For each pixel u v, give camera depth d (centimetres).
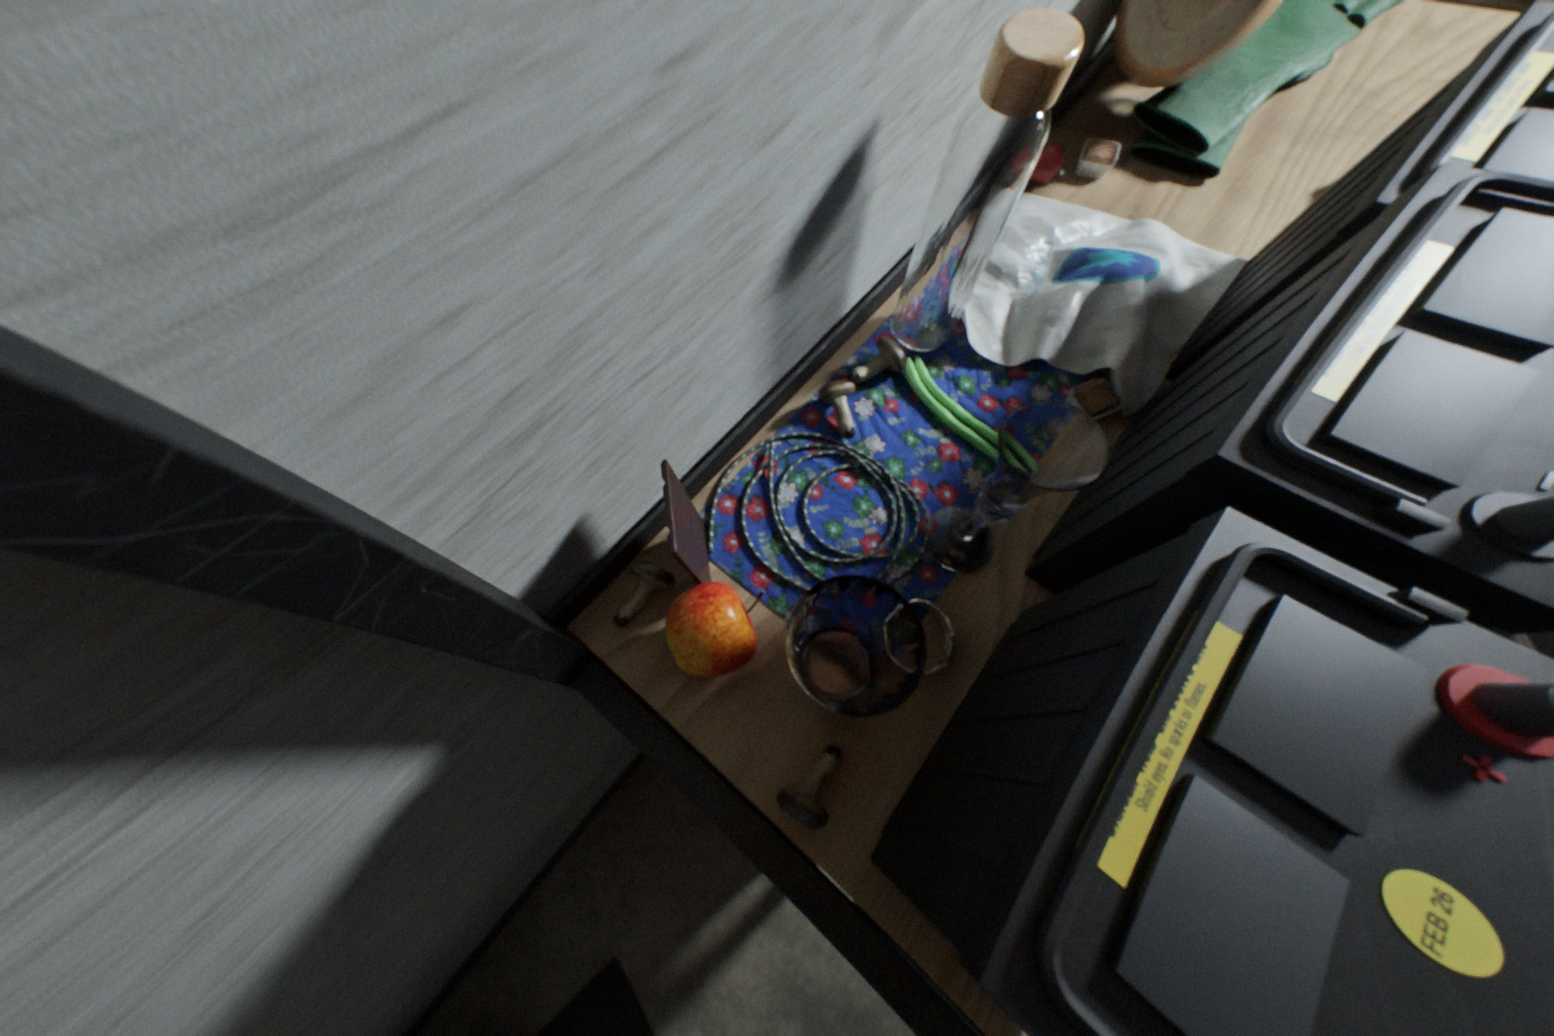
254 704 26.2
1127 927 19.6
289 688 27.1
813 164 34.3
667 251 28.4
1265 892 20.0
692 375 38.0
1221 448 27.3
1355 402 27.6
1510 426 27.6
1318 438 27.5
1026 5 45.6
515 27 17.7
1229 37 54.5
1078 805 21.2
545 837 95.4
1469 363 28.3
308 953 48.5
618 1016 110.6
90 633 19.4
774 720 41.4
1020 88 34.4
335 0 14.7
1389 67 68.9
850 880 37.7
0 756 20.3
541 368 26.4
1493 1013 19.7
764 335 43.0
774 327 43.5
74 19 12.7
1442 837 21.3
